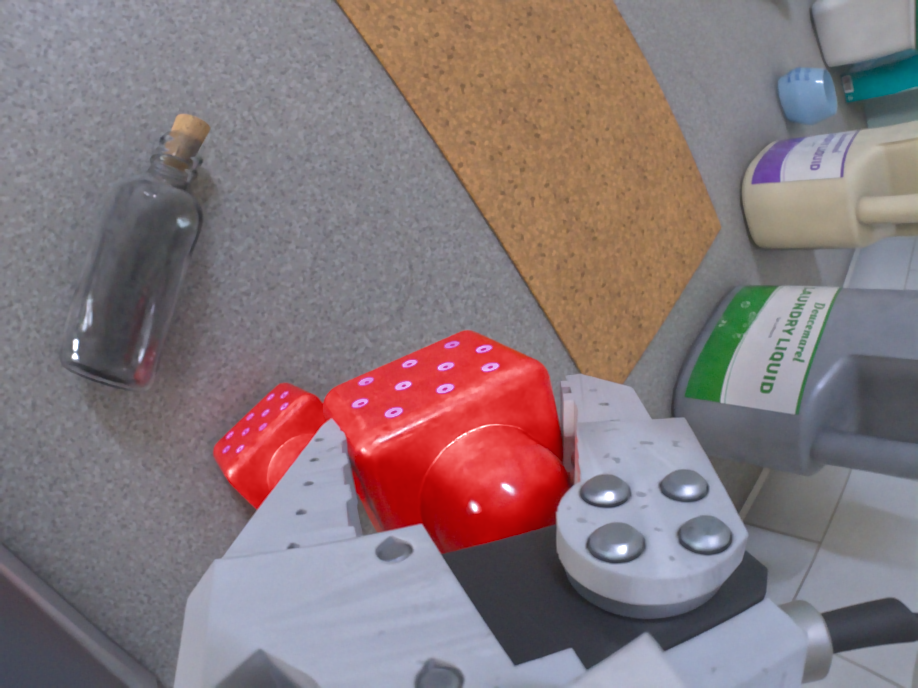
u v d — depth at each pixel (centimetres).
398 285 25.8
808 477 48.7
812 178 38.8
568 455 12.2
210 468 21.1
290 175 22.3
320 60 22.5
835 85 68.2
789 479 50.1
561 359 32.4
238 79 20.4
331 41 22.7
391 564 5.8
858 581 36.6
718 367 37.3
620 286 34.8
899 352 27.3
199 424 20.8
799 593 39.1
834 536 41.4
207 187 20.3
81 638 16.4
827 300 35.1
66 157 16.6
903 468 25.5
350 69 23.4
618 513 5.8
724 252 43.7
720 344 38.7
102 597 18.1
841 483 45.4
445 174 26.9
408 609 5.1
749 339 37.2
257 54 20.8
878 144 35.9
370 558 5.9
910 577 34.5
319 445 10.8
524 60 29.1
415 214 26.1
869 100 78.6
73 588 17.4
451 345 13.6
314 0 21.9
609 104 33.5
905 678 30.1
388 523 11.0
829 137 42.4
